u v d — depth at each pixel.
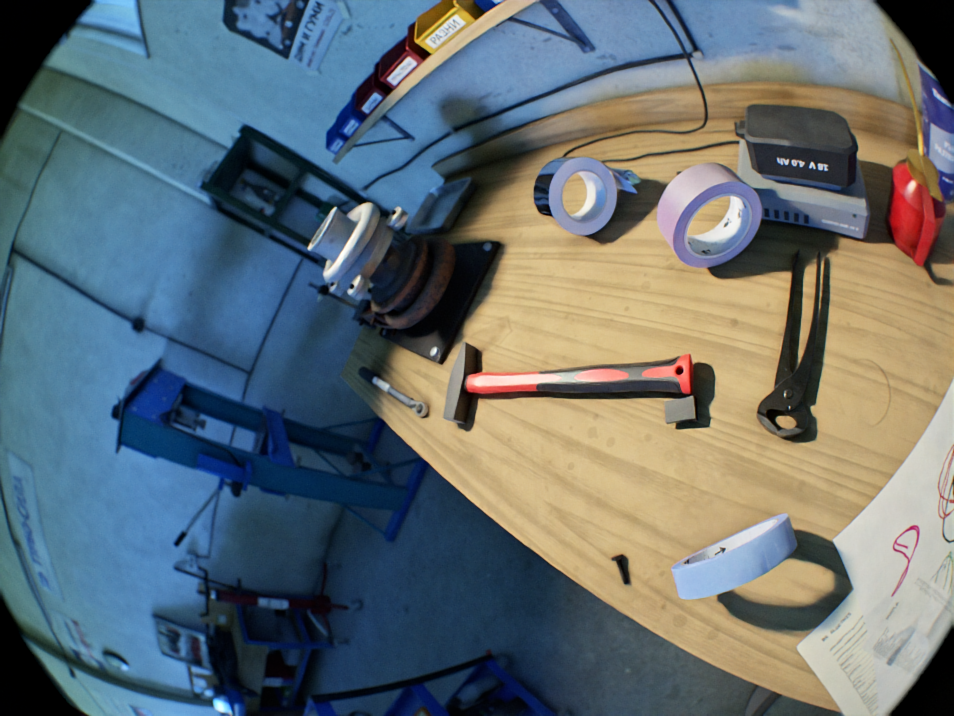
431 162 0.885
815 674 0.073
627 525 0.268
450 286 0.604
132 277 1.057
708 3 0.157
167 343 1.294
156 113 0.749
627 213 0.397
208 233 1.314
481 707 0.767
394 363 0.667
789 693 0.080
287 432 1.850
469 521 1.454
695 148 0.338
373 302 0.606
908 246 0.105
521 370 0.430
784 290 0.228
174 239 1.184
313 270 1.786
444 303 0.596
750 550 0.129
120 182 0.817
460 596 1.308
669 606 0.207
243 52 0.451
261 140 0.946
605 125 0.469
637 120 0.421
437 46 0.308
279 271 1.655
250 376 1.680
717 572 0.137
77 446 0.874
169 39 0.287
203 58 0.440
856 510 0.124
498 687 0.827
